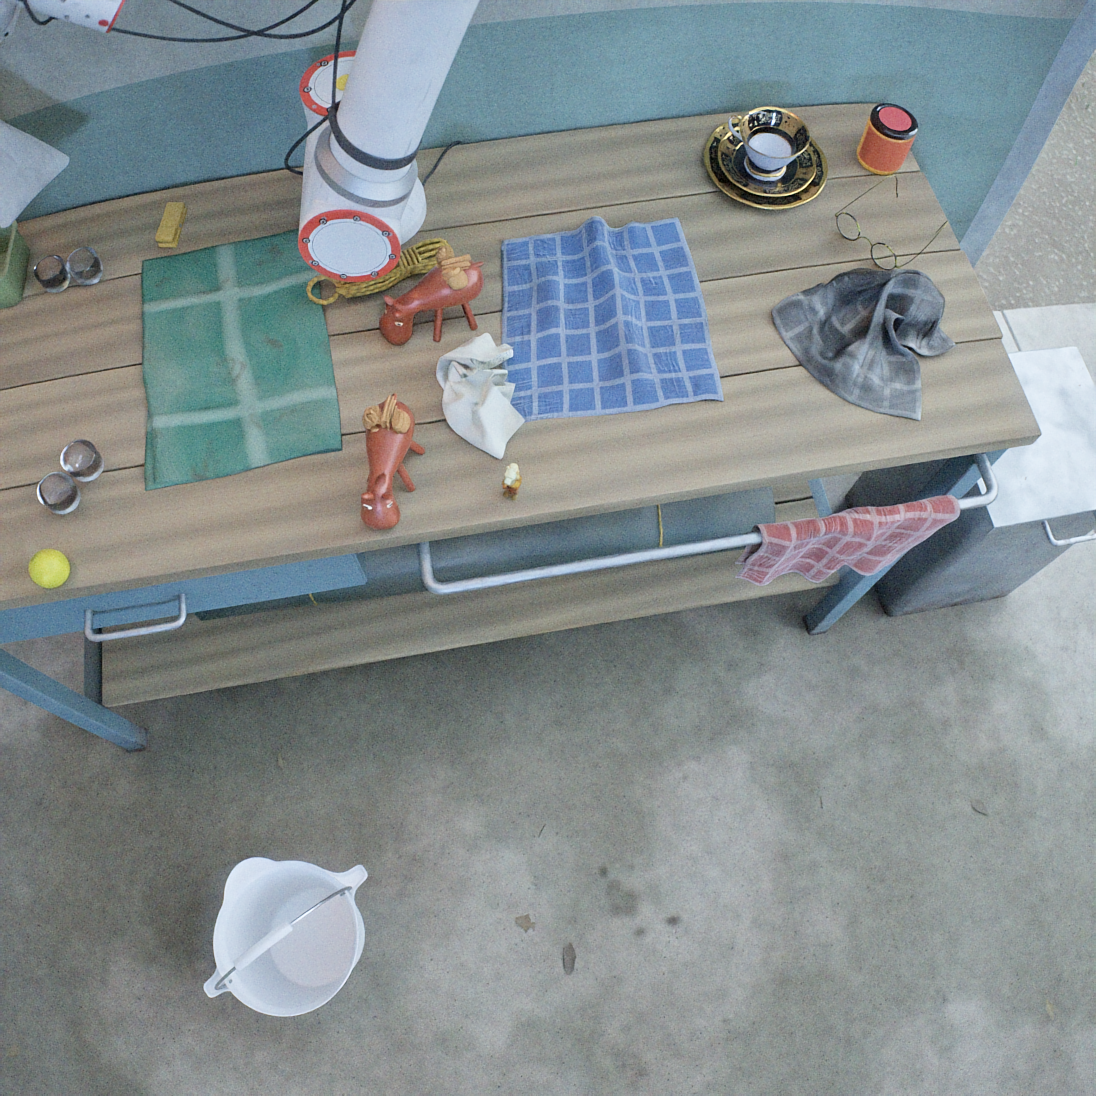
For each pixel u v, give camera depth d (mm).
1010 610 1926
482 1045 1611
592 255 1196
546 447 1102
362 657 1640
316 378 1133
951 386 1135
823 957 1665
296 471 1090
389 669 1877
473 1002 1639
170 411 1117
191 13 1016
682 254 1212
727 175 1239
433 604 1679
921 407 1123
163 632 1659
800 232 1229
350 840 1748
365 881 1720
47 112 1092
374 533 1058
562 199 1251
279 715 1841
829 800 1776
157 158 1217
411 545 1551
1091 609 1925
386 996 1642
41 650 1893
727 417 1118
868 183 1266
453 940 1680
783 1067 1590
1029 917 1680
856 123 1313
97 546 1052
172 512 1069
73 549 1051
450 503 1073
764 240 1224
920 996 1631
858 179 1268
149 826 1757
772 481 1101
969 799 1774
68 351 1158
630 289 1185
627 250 1214
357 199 963
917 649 1893
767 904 1703
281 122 1207
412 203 1197
